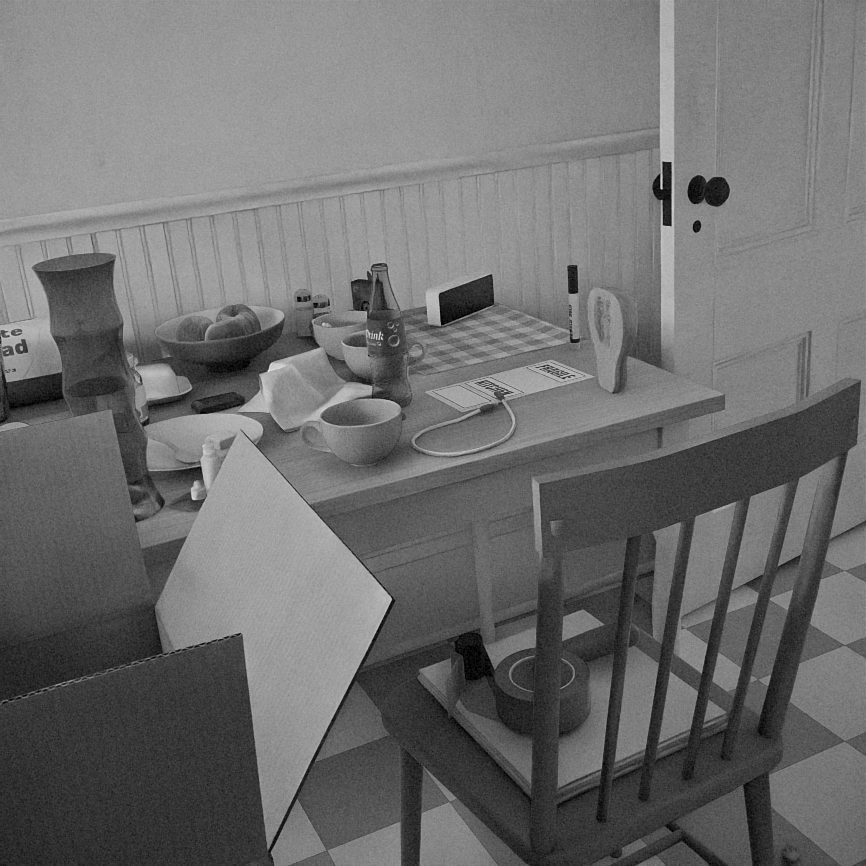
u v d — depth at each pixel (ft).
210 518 3.725
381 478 4.436
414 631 7.753
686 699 4.396
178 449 4.780
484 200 7.043
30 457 3.638
